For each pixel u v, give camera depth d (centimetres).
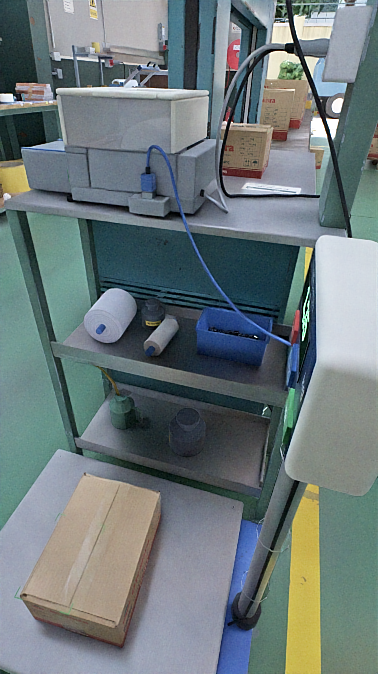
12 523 85.9
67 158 57.6
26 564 78.8
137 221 57.6
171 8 61.7
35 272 71.2
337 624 79.5
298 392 28.5
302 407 25.0
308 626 79.1
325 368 21.7
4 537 83.3
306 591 84.5
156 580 76.9
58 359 85.3
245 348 77.8
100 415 111.3
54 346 81.0
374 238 278.6
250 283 88.9
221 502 91.5
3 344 158.6
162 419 110.6
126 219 58.0
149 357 81.8
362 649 76.1
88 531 73.3
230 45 730.5
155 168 54.5
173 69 66.6
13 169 291.4
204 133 65.8
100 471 97.8
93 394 135.1
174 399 115.3
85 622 63.2
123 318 83.1
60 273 216.5
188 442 95.6
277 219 57.9
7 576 76.9
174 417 102.2
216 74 67.3
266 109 165.0
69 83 440.6
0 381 139.5
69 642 68.2
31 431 120.4
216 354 81.3
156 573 78.0
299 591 84.5
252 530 89.9
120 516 76.0
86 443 100.5
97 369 146.6
